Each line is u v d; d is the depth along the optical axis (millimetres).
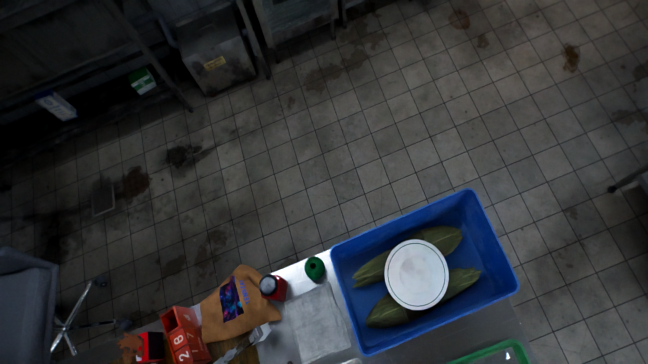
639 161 1757
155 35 2202
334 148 2000
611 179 1750
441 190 1848
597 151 1799
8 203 2188
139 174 2122
